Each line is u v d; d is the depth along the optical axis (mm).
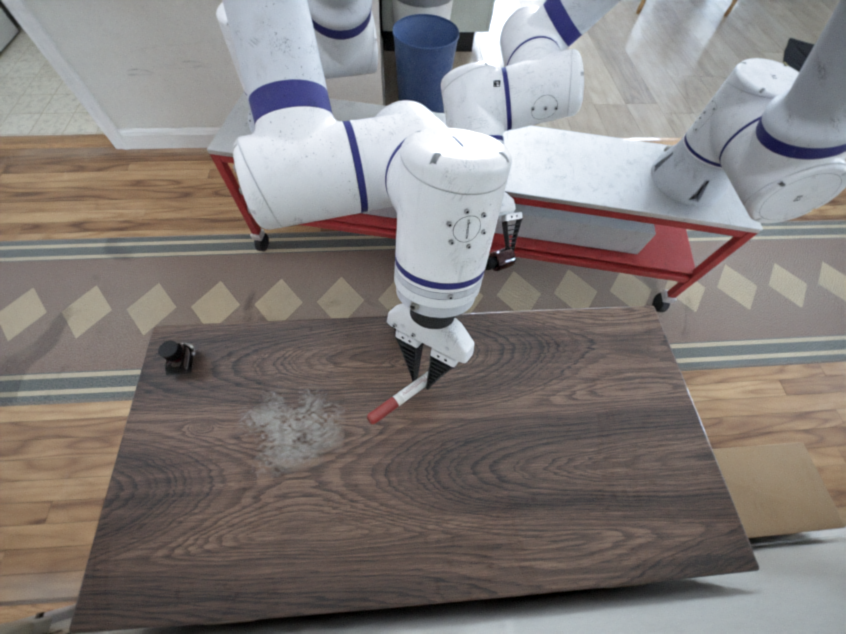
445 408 640
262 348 678
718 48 2266
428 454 604
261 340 685
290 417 623
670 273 1188
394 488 579
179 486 568
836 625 395
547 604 575
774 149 687
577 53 585
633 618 478
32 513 986
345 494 572
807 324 1359
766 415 1195
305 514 557
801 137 644
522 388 663
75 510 994
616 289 1396
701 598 538
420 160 298
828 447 1154
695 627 428
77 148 1635
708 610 483
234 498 563
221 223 1469
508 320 725
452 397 650
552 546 551
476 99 620
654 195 1004
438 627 506
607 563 543
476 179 296
